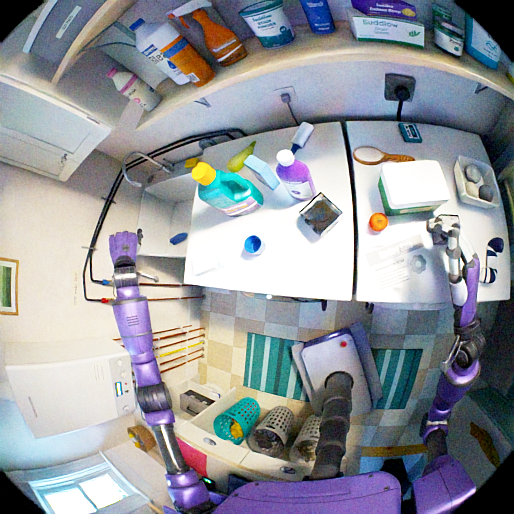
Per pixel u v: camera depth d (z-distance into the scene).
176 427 0.974
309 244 0.639
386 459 0.886
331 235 0.610
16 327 0.499
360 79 0.449
